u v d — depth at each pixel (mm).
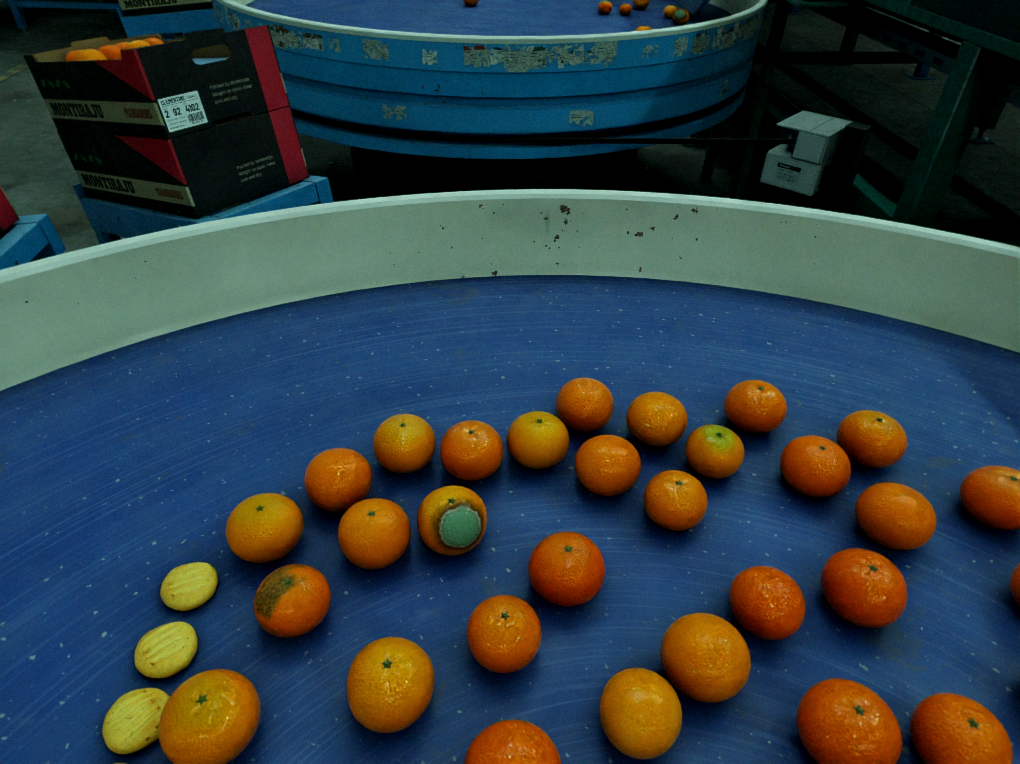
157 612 614
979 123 4029
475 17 2719
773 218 1041
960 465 781
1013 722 553
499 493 732
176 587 612
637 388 880
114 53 1605
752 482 753
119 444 781
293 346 938
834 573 607
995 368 929
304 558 662
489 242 1084
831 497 738
